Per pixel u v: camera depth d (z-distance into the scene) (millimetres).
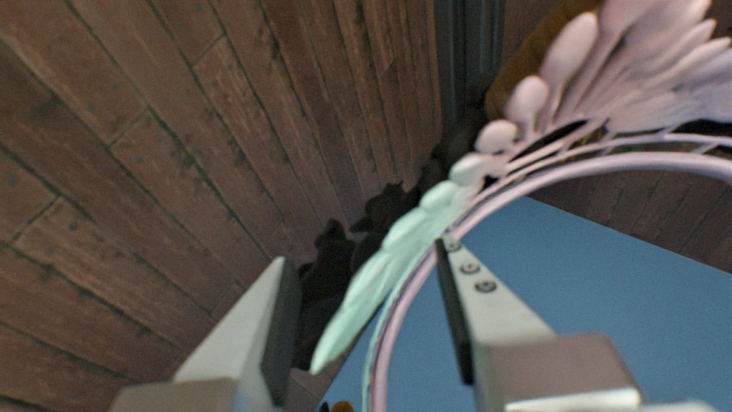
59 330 142
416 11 252
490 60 298
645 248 366
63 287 138
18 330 131
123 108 133
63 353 146
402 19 243
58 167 124
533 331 68
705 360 318
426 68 288
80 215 134
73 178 128
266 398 79
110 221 143
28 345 136
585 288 358
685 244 347
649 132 289
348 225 279
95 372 160
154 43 133
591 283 359
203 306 195
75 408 159
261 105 179
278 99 186
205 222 177
